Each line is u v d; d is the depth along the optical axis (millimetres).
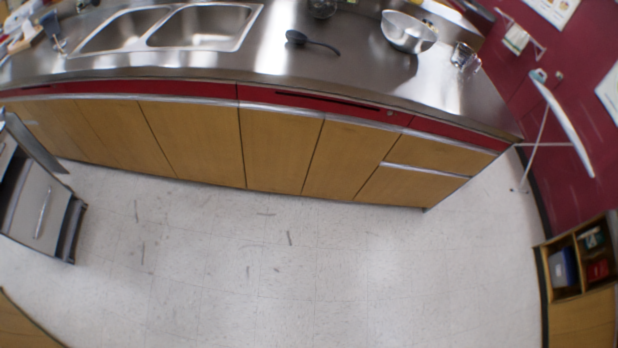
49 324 606
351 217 1436
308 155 1002
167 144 967
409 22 879
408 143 895
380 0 925
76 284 835
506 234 1561
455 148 897
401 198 1328
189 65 598
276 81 652
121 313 858
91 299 830
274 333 1012
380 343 1046
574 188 1339
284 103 755
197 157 1051
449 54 989
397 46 817
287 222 1352
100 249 1002
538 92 1844
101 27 696
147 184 1293
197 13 882
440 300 1215
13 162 547
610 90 832
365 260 1304
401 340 1062
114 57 585
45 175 701
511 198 1793
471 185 1765
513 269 1389
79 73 547
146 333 847
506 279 1335
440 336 1084
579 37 1082
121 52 600
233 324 998
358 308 1147
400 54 838
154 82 660
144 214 1192
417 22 860
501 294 1263
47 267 795
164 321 914
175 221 1219
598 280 799
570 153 1418
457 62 888
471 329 1112
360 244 1352
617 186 805
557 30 1369
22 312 519
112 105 735
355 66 716
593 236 959
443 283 1280
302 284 1178
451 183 1156
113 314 837
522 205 1780
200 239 1200
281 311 1082
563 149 1515
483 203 1688
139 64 577
